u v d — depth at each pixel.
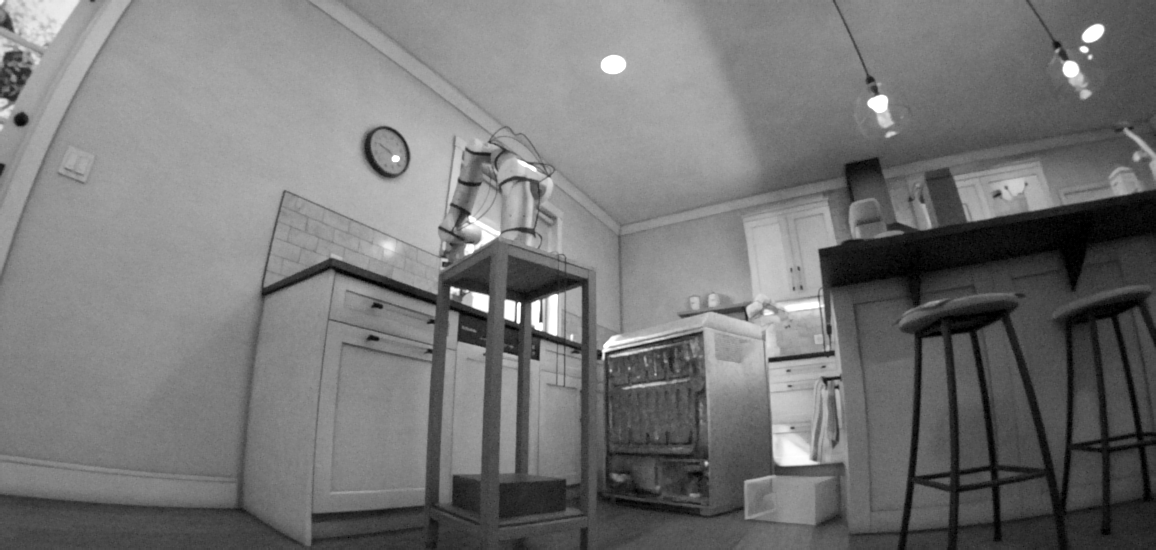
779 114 3.018
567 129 3.343
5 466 0.752
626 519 1.892
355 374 1.424
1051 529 0.776
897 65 2.357
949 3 1.796
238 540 1.052
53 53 0.990
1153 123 1.974
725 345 2.156
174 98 1.394
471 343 1.927
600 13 2.282
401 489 1.490
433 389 1.451
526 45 2.526
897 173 3.469
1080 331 0.964
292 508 1.216
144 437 1.195
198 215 1.486
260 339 1.627
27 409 0.856
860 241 1.191
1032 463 0.972
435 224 2.669
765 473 2.156
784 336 3.770
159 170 1.347
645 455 2.255
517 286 1.708
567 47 2.542
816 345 3.593
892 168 3.473
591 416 1.390
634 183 4.089
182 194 1.430
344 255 2.087
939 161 3.239
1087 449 0.764
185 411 1.349
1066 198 2.516
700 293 4.326
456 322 1.867
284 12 1.853
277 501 1.281
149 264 1.300
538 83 2.856
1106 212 0.782
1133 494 0.728
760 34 2.327
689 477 2.001
